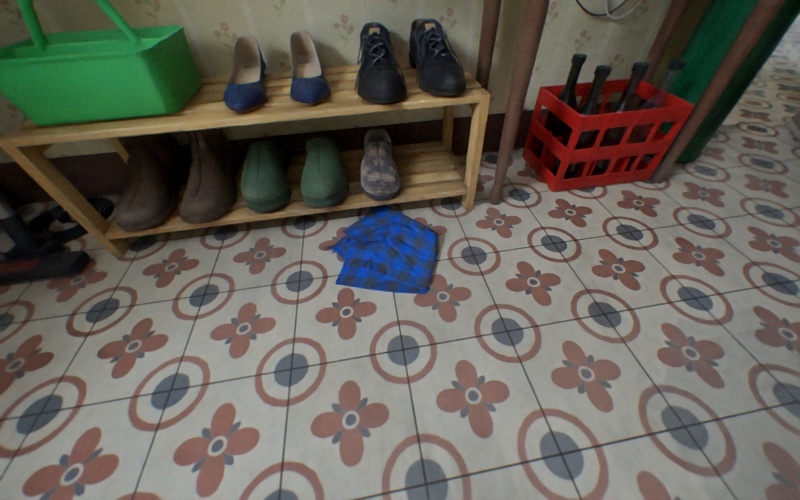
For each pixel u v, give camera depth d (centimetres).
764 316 59.9
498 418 48.6
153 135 75.4
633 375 52.7
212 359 56.5
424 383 52.6
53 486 43.9
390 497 42.1
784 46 184.3
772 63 163.4
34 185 88.4
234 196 77.9
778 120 117.4
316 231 80.1
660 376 52.5
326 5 71.6
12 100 53.7
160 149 77.4
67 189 63.6
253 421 49.1
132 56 51.9
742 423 47.3
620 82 90.6
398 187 77.4
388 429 47.9
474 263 71.1
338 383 53.0
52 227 83.8
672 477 42.9
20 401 52.2
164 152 78.4
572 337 57.8
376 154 78.4
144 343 59.1
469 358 55.5
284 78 75.1
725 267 68.5
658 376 52.5
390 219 81.9
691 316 60.3
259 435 47.8
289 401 51.1
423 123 95.3
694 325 58.9
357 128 92.8
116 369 55.7
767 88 139.7
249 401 51.3
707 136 91.8
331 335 59.3
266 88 70.8
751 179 91.4
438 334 58.9
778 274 66.8
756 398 49.7
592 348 56.2
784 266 68.3
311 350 57.3
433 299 64.5
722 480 42.5
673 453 44.8
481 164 100.8
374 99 59.6
